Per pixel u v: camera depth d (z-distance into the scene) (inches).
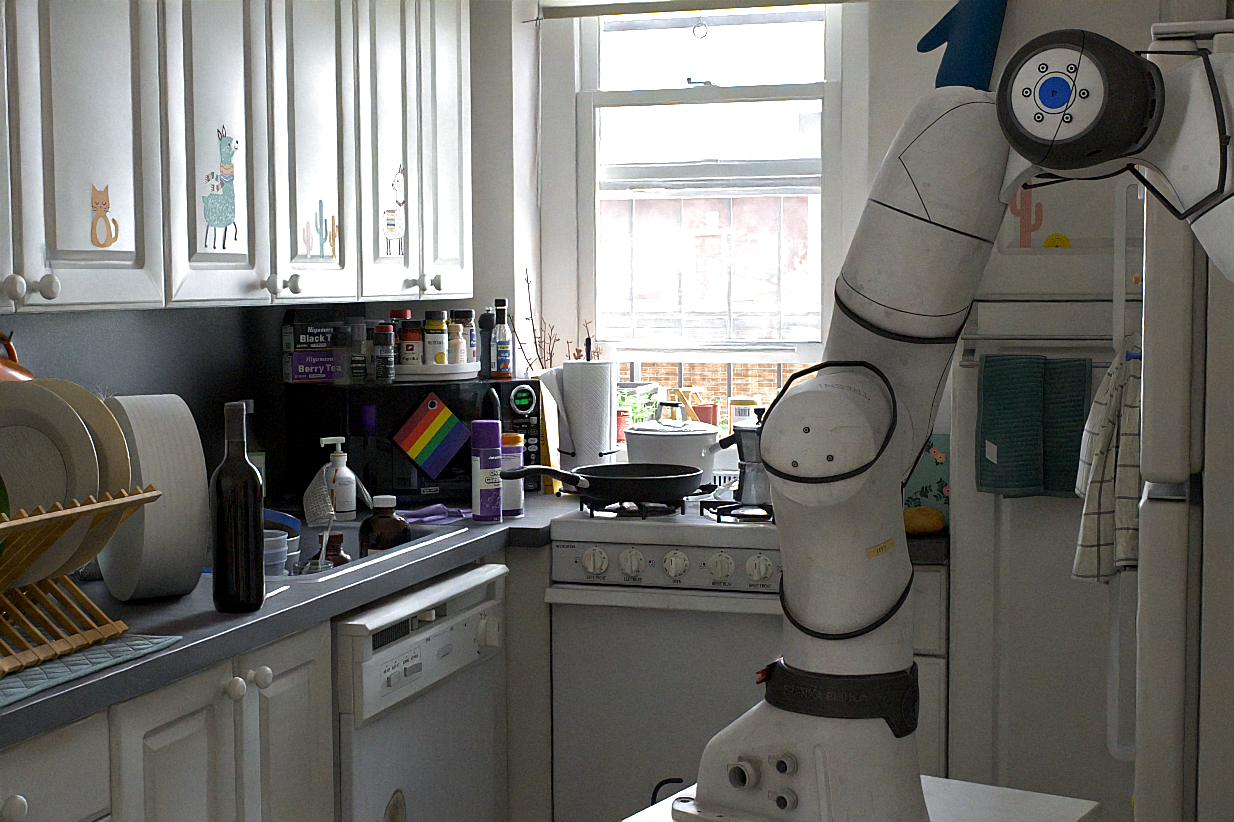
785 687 58.60
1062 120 51.53
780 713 58.87
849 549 56.60
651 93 163.70
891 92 149.91
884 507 56.19
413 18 145.86
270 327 149.42
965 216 55.47
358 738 110.60
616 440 163.12
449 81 153.12
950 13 123.16
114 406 103.73
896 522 56.86
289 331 147.41
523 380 150.38
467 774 127.54
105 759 85.99
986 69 121.58
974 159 55.19
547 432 153.84
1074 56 51.45
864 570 56.98
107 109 105.11
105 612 100.73
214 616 99.35
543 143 166.90
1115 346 102.07
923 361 58.18
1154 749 77.97
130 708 87.95
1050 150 52.11
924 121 55.81
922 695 128.63
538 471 132.21
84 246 103.18
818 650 57.80
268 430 149.41
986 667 127.05
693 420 158.19
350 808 110.33
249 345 146.14
